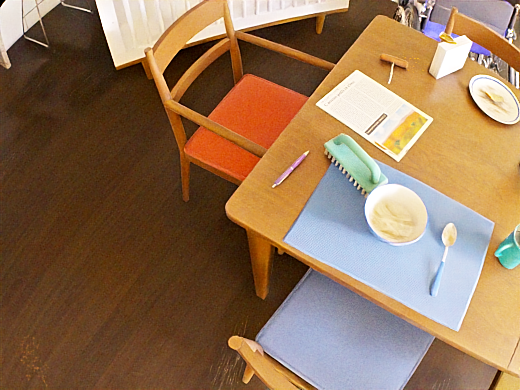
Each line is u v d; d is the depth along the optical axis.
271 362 1.093
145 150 1.965
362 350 1.061
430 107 1.120
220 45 1.394
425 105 1.123
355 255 0.899
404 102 1.120
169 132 2.017
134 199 1.830
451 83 1.176
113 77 2.230
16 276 1.628
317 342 1.079
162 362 1.477
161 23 1.900
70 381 1.409
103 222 1.772
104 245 1.718
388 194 0.930
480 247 0.902
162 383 1.435
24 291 1.595
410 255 0.897
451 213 0.948
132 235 1.743
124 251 1.705
